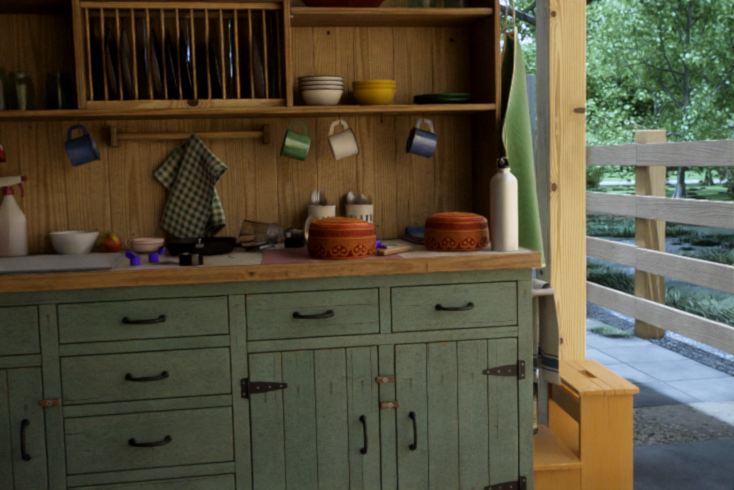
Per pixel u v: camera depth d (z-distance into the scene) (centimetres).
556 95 314.6
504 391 254.0
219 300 237.8
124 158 285.7
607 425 271.3
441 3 298.4
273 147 293.4
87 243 272.8
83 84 256.4
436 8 271.7
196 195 280.7
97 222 286.1
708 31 2894.9
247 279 235.5
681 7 1280.8
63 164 282.8
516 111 281.8
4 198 274.4
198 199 280.7
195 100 264.9
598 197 607.5
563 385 303.4
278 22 267.5
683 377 457.8
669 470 323.9
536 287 267.3
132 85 278.6
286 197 295.7
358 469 248.8
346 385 246.4
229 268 234.5
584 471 272.0
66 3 260.2
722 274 459.7
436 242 257.4
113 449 236.7
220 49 265.7
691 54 2110.4
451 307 244.8
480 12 274.2
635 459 336.3
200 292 236.7
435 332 248.9
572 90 315.4
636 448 348.8
